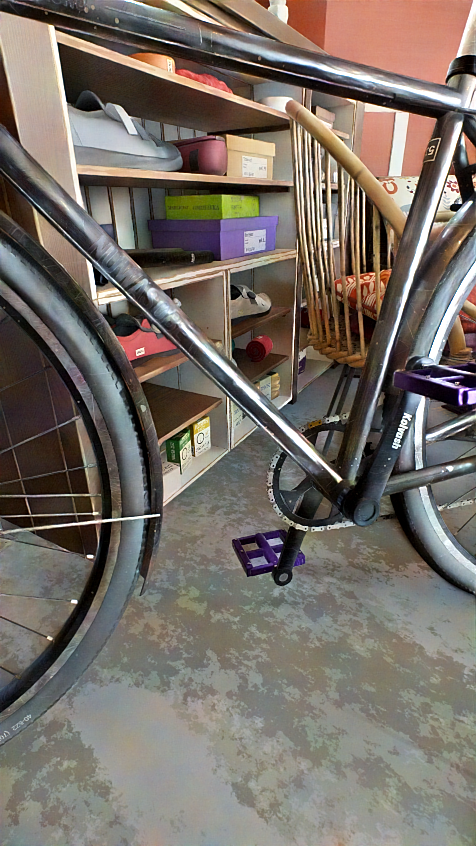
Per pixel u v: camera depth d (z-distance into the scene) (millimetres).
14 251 398
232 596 774
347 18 1724
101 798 517
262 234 1191
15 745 569
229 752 556
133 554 508
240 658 668
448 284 522
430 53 1846
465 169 521
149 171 751
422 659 663
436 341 543
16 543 909
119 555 507
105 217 1034
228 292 1019
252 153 1096
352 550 870
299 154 843
